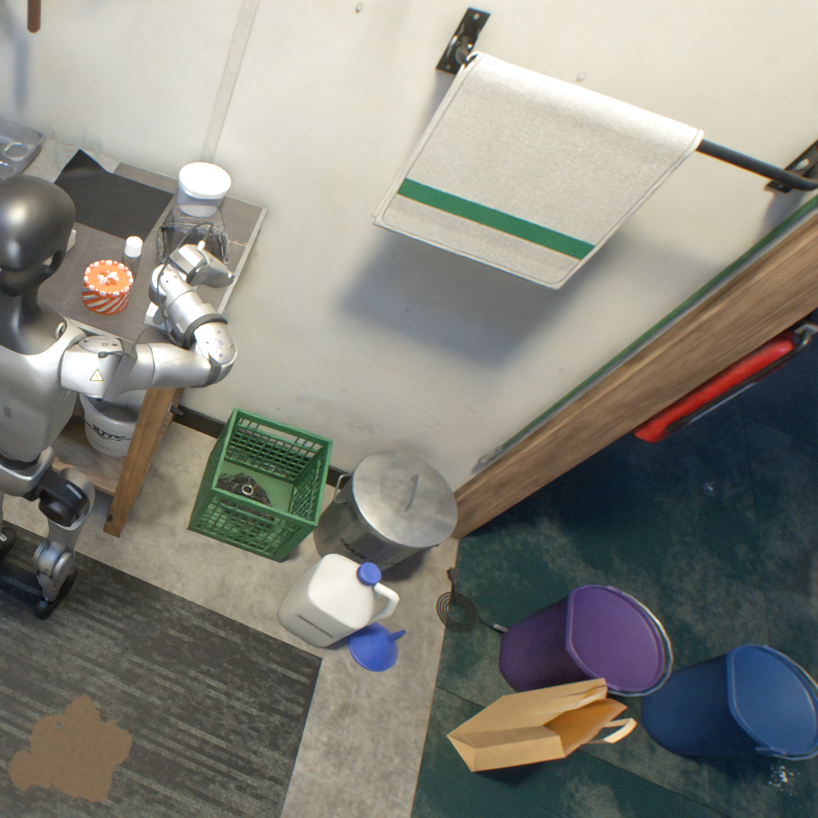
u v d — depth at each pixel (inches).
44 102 54.15
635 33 32.54
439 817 62.75
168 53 46.07
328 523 72.87
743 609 74.07
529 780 64.46
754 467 84.52
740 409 89.57
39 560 58.79
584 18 33.16
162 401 50.86
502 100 35.37
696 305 42.79
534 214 39.80
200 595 73.50
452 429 64.11
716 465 84.43
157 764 64.58
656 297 43.81
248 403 75.58
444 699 68.41
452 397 60.77
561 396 54.70
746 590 75.32
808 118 31.44
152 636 70.82
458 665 70.22
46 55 50.36
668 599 74.51
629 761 65.39
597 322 47.62
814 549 78.42
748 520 80.27
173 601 72.76
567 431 56.76
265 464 79.27
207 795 63.27
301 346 64.54
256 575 74.81
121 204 52.61
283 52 42.49
